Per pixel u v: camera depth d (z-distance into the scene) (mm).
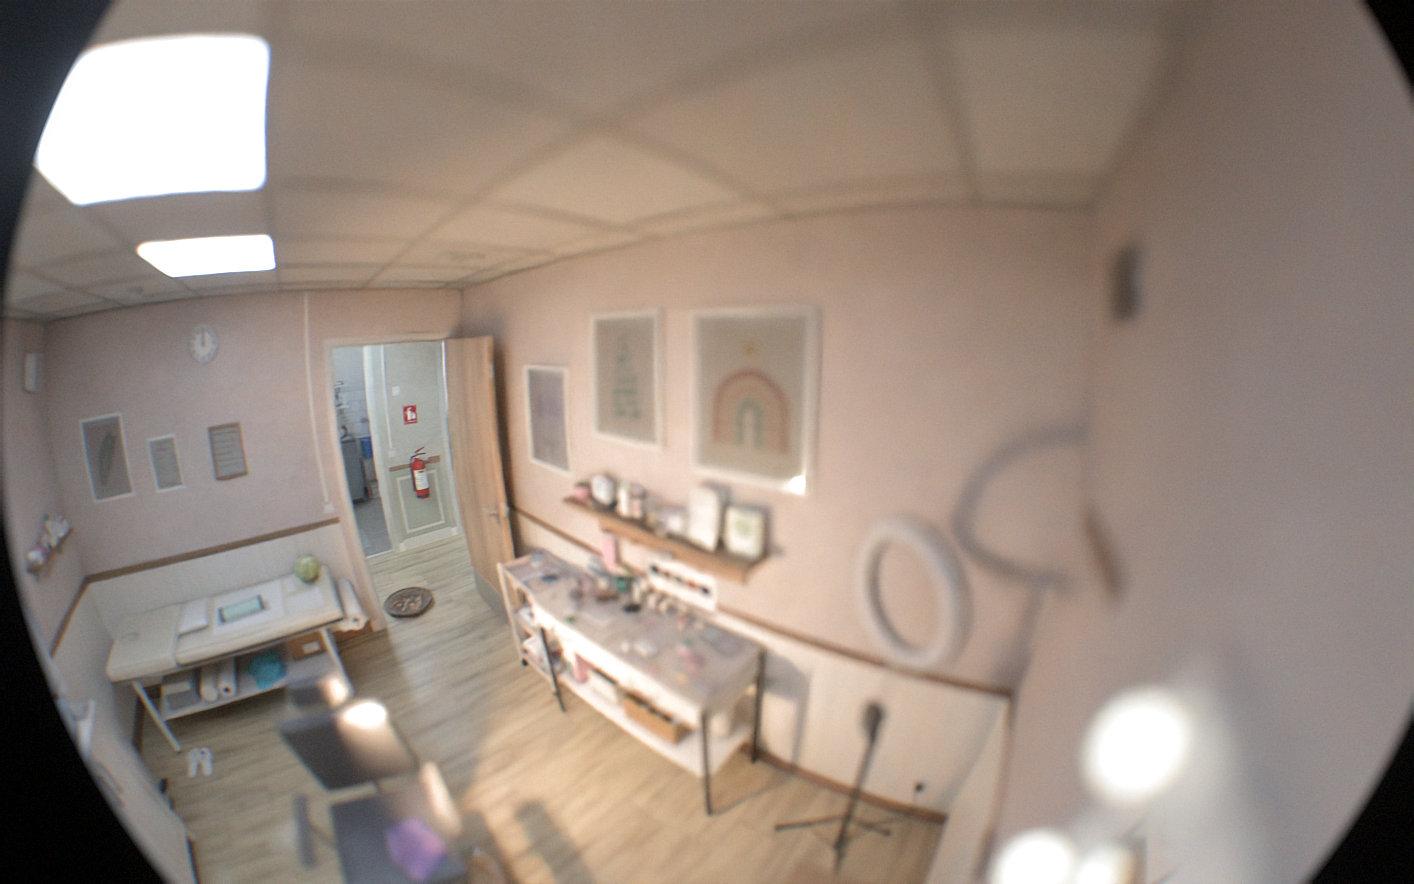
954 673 1213
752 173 987
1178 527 361
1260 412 210
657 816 1399
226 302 1348
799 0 368
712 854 1210
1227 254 258
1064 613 827
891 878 1015
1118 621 482
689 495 1766
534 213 1228
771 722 1687
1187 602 289
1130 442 603
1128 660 396
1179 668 256
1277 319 178
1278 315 176
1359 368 74
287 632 1312
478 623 2683
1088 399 939
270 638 1210
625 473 1975
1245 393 239
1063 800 380
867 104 613
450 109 534
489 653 2386
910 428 1242
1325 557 91
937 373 1178
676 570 1864
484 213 1154
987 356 1091
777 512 1540
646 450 1875
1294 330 153
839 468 1387
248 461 1555
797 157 875
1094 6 242
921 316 1183
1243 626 171
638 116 676
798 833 1317
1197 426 346
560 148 768
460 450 2750
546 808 1338
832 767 1528
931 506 1228
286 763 905
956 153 754
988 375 1096
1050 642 873
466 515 2886
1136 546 492
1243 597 186
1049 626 938
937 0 330
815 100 618
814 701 1542
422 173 765
